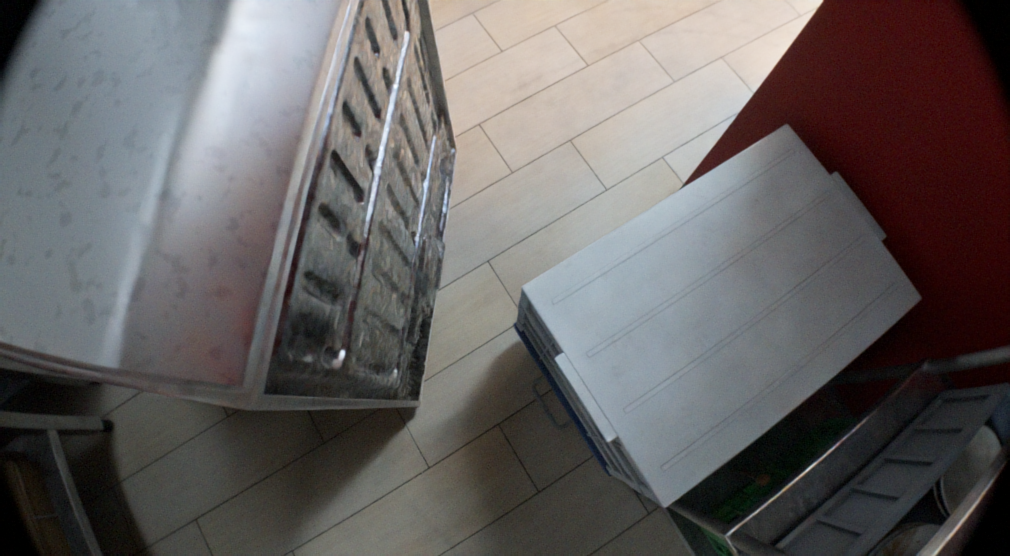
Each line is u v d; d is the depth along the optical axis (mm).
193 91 377
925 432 643
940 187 654
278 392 488
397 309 900
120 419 1236
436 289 1239
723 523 703
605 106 1478
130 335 326
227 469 1203
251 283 392
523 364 1271
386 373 866
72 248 339
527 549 1150
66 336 320
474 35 1557
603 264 769
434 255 1164
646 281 761
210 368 362
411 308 1021
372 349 764
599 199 1395
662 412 707
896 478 599
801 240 777
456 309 1312
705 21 1570
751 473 1003
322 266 536
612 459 941
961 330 730
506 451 1213
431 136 1047
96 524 1157
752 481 979
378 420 1236
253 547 1151
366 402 732
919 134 645
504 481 1193
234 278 383
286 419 1238
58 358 316
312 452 1215
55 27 405
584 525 1163
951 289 717
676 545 1145
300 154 440
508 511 1175
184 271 356
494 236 1368
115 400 1250
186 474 1199
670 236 781
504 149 1442
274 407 439
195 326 358
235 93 397
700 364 725
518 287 1327
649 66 1518
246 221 395
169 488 1188
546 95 1491
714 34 1555
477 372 1266
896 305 745
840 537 572
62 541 905
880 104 682
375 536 1160
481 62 1529
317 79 456
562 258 1348
